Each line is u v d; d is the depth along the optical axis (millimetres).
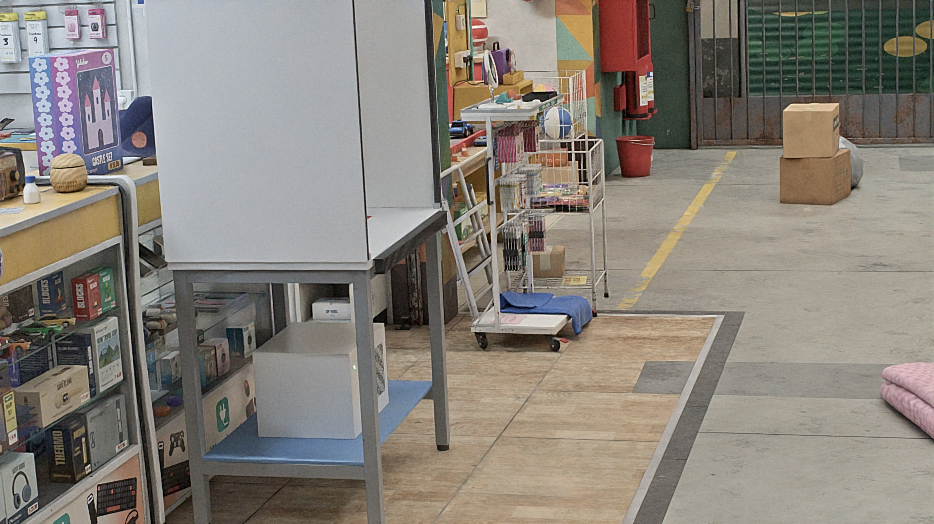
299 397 5037
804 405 5935
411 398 5429
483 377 6505
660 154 12243
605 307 7564
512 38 10942
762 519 4848
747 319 7217
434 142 5449
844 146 10301
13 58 7564
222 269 4772
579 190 7549
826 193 9845
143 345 4875
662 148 12538
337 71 4568
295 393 5037
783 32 14771
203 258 4771
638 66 11108
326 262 4696
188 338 4851
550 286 8048
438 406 5595
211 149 4698
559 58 10889
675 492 5112
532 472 5362
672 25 12331
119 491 4757
